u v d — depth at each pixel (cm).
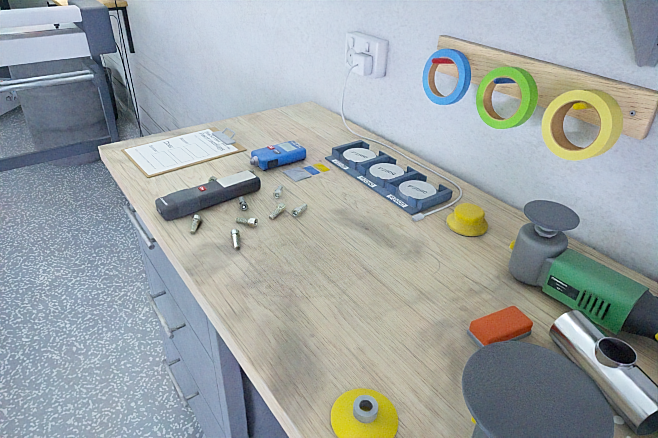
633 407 49.9
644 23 61.1
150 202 88.8
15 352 169.7
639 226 74.9
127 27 281.1
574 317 59.0
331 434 50.5
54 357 168.3
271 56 154.2
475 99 93.4
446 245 79.9
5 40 188.9
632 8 57.5
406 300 68.3
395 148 112.2
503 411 39.5
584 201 81.2
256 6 152.5
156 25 240.5
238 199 90.6
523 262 69.5
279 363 58.2
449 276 73.1
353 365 58.2
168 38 231.5
